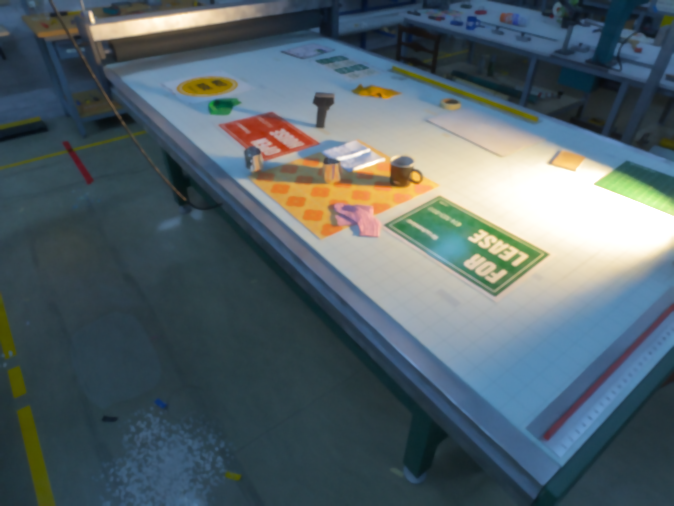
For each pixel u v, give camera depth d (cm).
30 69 408.5
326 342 227.2
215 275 265.2
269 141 196.8
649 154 192.1
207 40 281.8
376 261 135.0
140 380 208.7
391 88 250.2
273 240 148.2
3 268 268.1
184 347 223.8
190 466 178.1
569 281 129.0
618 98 304.9
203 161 183.2
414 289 125.8
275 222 150.7
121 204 322.6
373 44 631.9
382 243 141.8
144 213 314.1
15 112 418.1
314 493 170.8
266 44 316.3
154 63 280.5
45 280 260.4
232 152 188.7
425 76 266.6
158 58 288.6
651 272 132.4
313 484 173.4
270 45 314.4
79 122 395.7
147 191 336.5
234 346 224.6
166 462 179.2
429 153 189.8
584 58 318.4
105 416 194.0
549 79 542.2
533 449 90.7
